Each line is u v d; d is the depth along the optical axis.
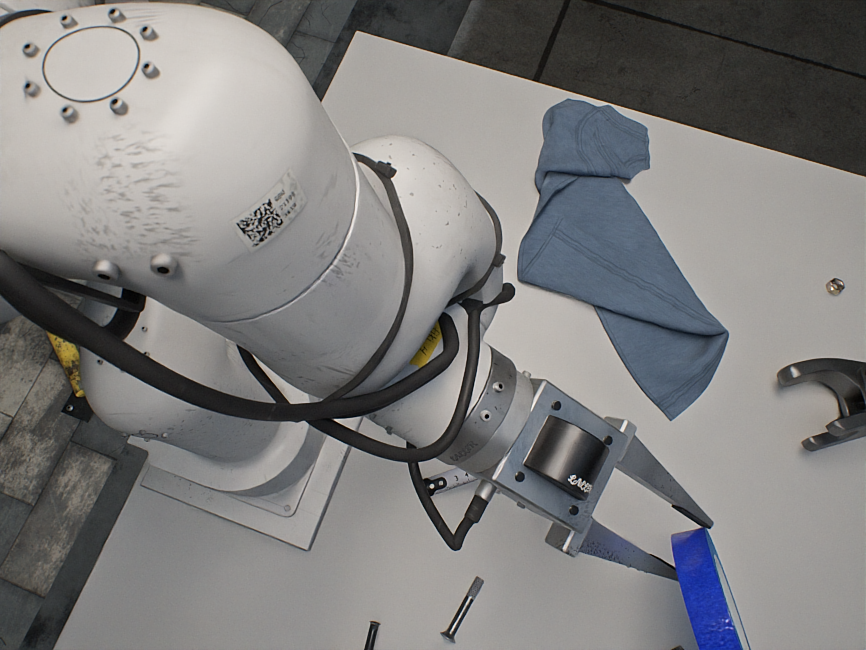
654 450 0.619
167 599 0.584
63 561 1.354
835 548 0.589
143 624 0.578
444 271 0.279
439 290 0.281
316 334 0.222
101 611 0.582
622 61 1.725
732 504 0.603
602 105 0.740
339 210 0.188
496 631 0.572
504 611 0.577
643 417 0.629
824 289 0.667
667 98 1.687
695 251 0.682
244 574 0.590
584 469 0.377
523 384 0.392
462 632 0.572
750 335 0.653
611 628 0.572
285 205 0.163
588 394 0.637
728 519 0.598
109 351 0.175
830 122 1.657
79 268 0.162
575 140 0.702
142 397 0.346
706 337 0.646
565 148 0.697
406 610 0.578
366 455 0.621
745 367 0.643
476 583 0.576
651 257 0.660
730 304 0.663
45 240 0.152
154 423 0.358
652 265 0.657
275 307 0.194
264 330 0.207
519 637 0.570
